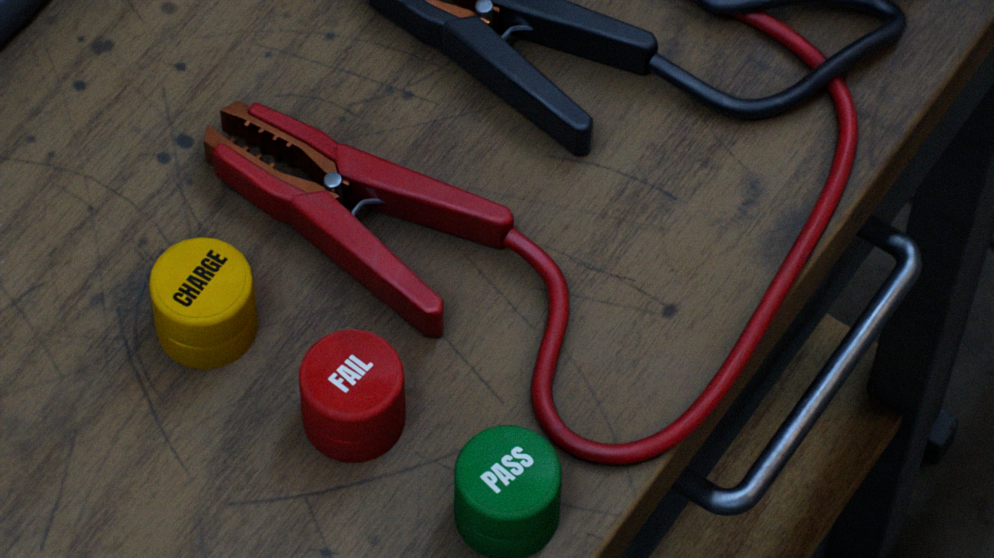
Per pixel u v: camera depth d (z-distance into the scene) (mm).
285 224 1184
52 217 1185
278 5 1245
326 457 1125
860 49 1215
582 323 1159
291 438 1130
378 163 1174
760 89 1223
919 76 1227
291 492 1117
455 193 1166
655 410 1138
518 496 1076
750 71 1228
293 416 1135
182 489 1117
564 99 1192
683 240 1181
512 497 1076
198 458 1124
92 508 1112
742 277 1172
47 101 1216
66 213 1186
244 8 1244
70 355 1149
